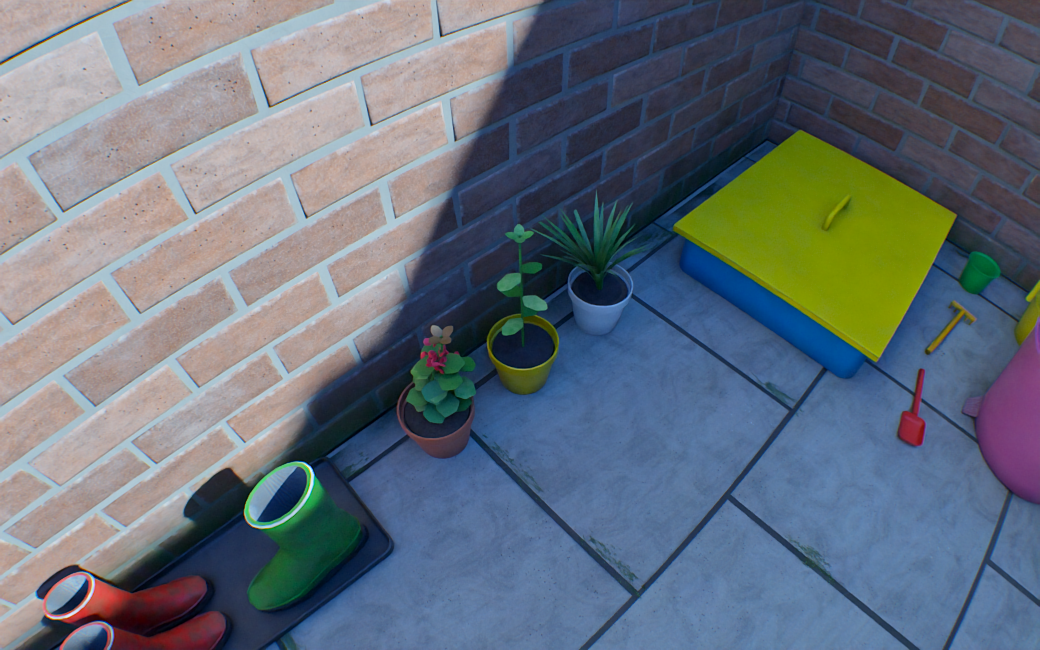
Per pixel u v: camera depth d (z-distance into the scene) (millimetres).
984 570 700
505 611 737
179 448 662
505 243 927
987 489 793
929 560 727
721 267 1072
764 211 1116
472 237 856
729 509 824
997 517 756
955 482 811
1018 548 713
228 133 490
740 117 1309
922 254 1023
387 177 671
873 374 977
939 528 760
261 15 441
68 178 395
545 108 794
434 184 733
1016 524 741
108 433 565
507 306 1050
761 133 1484
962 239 1201
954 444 860
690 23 916
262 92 491
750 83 1238
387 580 769
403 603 746
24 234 387
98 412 543
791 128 1455
